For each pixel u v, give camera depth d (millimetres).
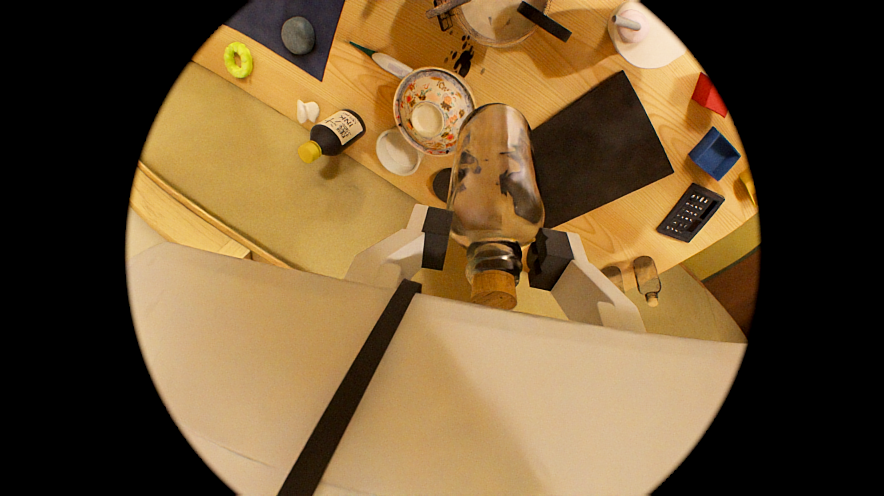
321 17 372
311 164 492
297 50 395
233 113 466
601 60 316
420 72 338
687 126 328
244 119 471
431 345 53
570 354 55
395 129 439
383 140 477
